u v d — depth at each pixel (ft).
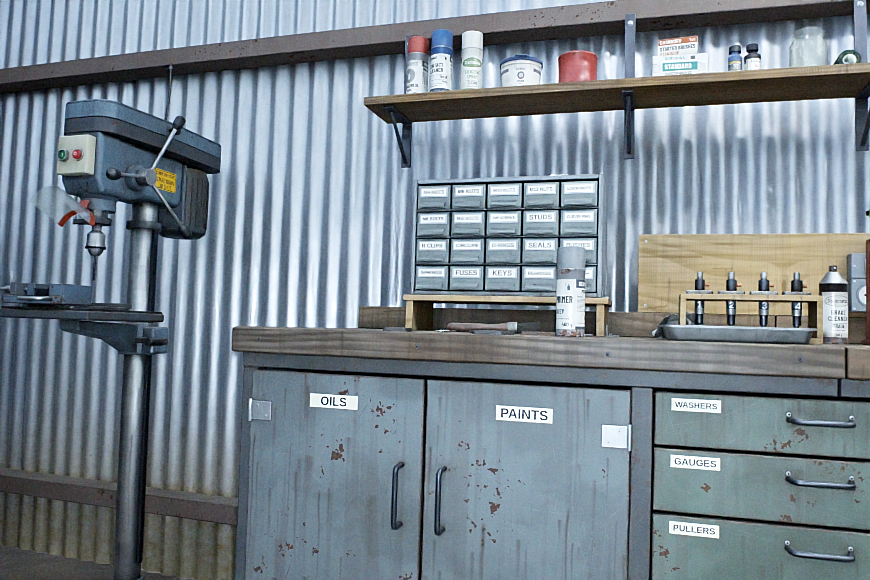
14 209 9.170
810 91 5.844
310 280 7.795
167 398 8.307
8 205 9.256
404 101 6.512
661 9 6.512
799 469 3.910
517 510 4.367
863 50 5.936
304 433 4.836
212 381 8.099
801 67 5.511
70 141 6.022
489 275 6.128
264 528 4.882
